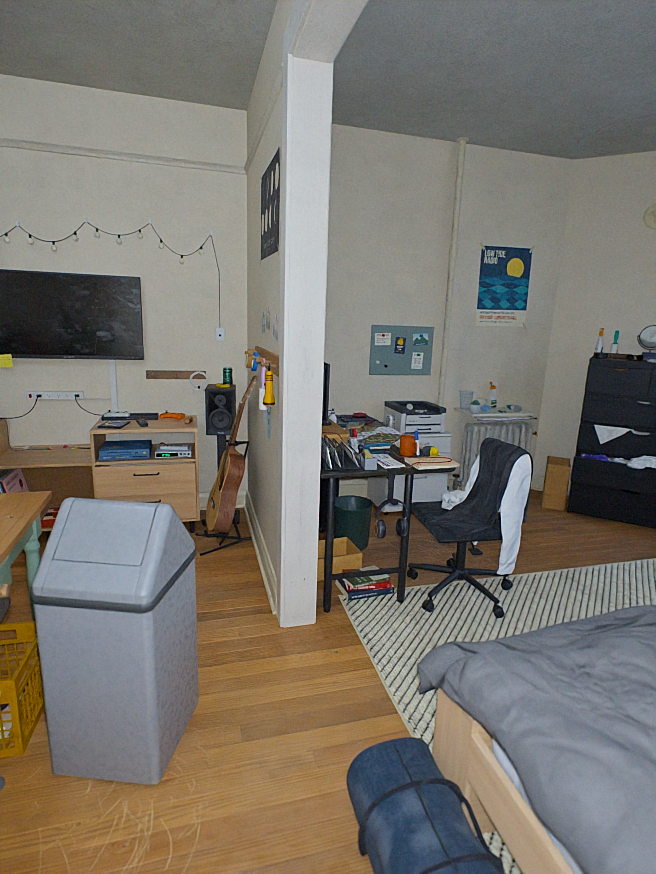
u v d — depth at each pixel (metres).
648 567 3.107
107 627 1.417
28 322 3.123
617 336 3.944
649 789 0.898
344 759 1.664
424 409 3.839
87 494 3.482
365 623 2.414
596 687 1.144
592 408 3.738
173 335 3.451
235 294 3.500
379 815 1.289
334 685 1.999
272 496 2.617
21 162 3.002
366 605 2.571
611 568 3.090
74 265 3.197
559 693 1.144
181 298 3.412
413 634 2.345
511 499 2.443
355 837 1.414
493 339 4.124
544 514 3.924
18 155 2.990
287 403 2.119
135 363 3.426
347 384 3.871
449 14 2.166
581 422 3.810
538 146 3.699
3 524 1.600
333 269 3.644
